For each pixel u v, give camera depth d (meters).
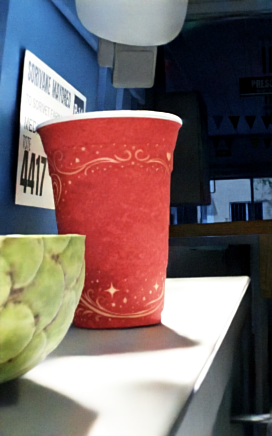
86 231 0.379
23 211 0.425
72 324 0.412
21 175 0.405
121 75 0.348
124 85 0.351
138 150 0.377
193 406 0.217
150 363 0.273
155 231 0.387
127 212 0.377
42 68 0.432
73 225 0.383
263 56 7.575
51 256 0.199
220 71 8.678
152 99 4.860
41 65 0.429
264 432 1.746
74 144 0.377
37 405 0.205
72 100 0.507
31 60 0.409
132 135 0.374
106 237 0.376
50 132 0.385
